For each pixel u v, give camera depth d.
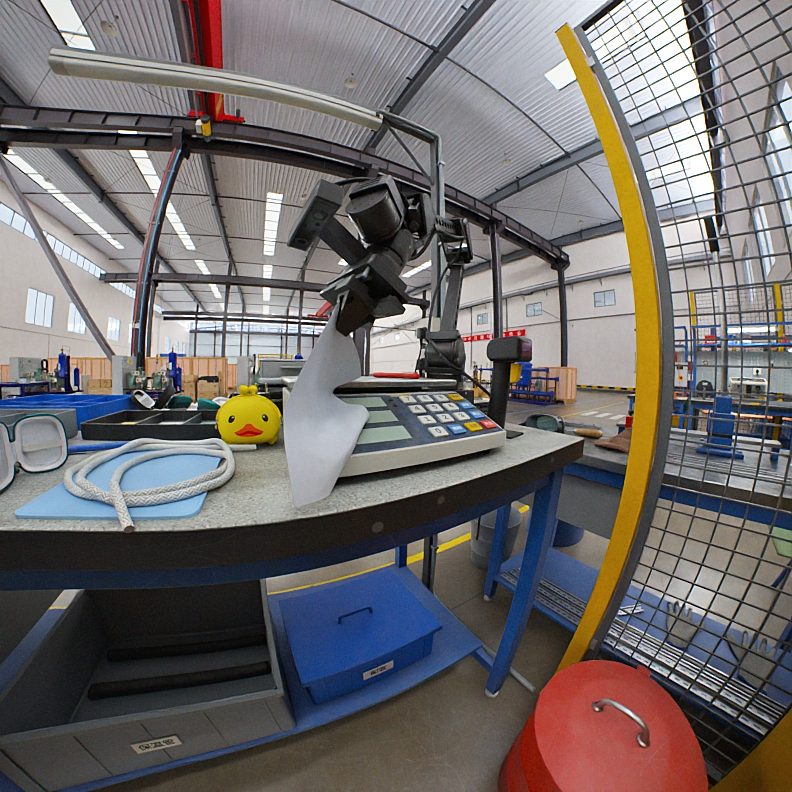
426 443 0.313
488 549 1.126
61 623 0.222
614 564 0.431
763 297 3.804
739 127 2.374
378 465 0.278
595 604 0.445
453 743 0.350
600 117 0.394
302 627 0.520
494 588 0.935
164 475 0.218
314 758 0.292
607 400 9.405
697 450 0.525
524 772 0.186
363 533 0.225
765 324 1.316
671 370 0.381
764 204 0.187
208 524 0.160
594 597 0.452
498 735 0.358
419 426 0.346
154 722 0.166
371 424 0.325
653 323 0.401
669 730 0.137
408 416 0.364
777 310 0.203
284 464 0.312
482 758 0.301
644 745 0.132
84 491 0.129
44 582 0.088
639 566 0.934
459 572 1.148
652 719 0.162
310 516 0.201
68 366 2.651
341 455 0.237
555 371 8.841
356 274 0.290
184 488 0.195
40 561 0.077
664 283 0.379
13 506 0.084
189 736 0.190
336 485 0.264
